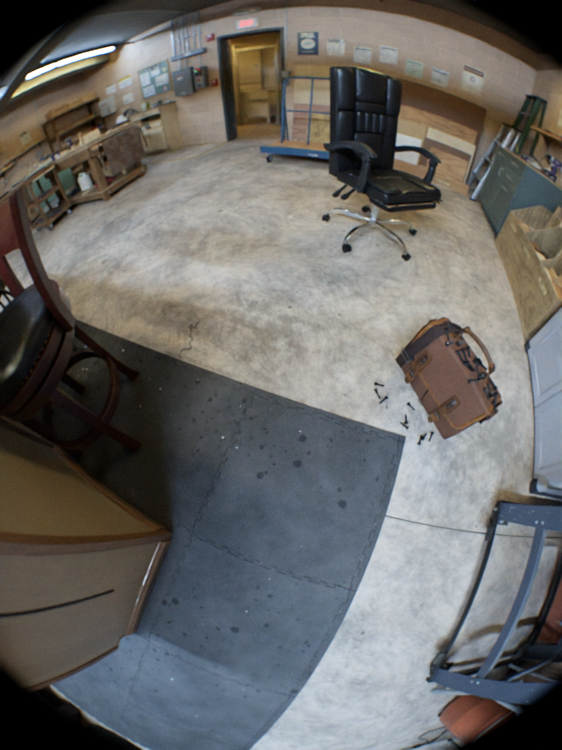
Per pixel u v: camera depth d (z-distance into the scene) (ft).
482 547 2.352
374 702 1.241
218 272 4.626
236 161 8.018
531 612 1.496
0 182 5.104
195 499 2.816
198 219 5.672
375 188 3.505
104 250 5.388
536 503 2.494
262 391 3.478
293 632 2.011
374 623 2.033
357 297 4.292
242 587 2.313
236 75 9.088
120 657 1.488
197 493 2.852
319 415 3.318
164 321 4.106
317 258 4.777
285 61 5.491
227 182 6.837
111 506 2.307
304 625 2.060
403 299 4.297
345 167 4.020
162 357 3.743
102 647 1.127
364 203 6.036
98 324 4.153
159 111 7.608
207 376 3.585
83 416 2.187
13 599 0.423
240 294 4.335
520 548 2.202
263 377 3.606
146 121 8.946
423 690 1.216
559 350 2.749
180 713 1.007
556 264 3.192
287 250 4.901
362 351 3.789
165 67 5.643
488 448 3.023
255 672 1.664
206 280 4.532
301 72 5.512
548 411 2.783
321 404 3.418
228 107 8.387
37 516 1.022
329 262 4.722
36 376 1.521
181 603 2.147
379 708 1.141
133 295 4.452
